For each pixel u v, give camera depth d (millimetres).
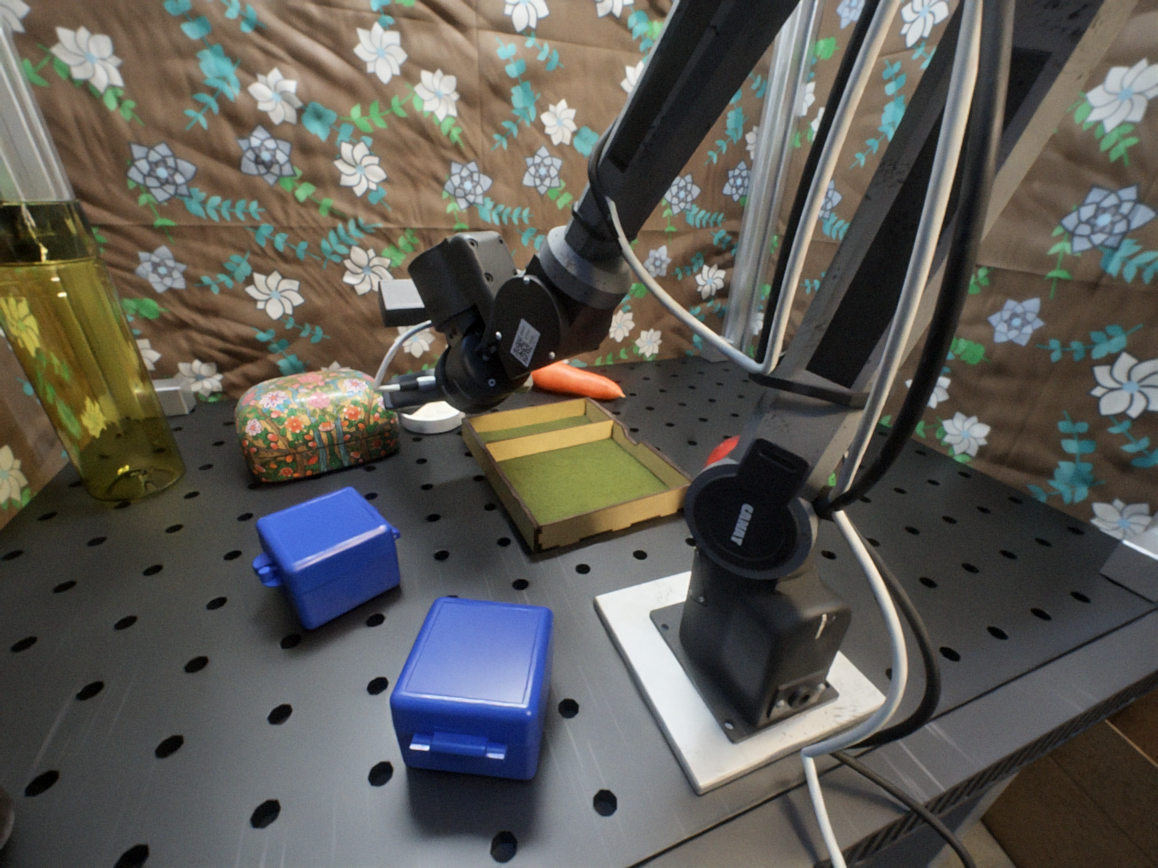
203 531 409
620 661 315
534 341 289
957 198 158
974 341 543
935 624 354
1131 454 438
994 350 526
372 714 277
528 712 224
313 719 273
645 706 289
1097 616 367
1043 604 376
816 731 271
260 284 596
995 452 539
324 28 514
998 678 316
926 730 286
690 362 858
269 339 626
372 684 298
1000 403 528
